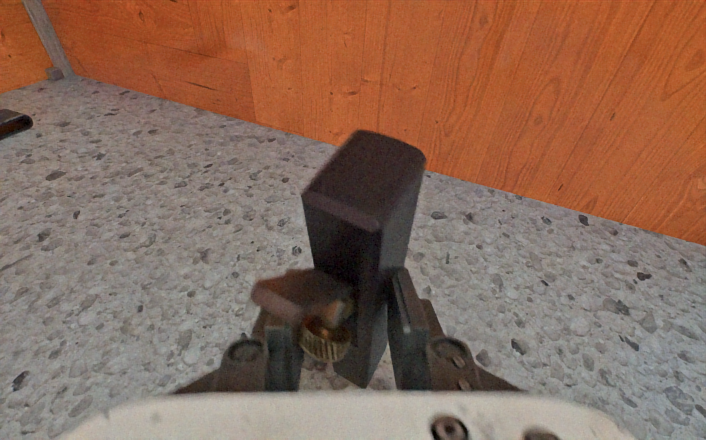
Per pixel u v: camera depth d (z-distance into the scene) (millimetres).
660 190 382
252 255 350
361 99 460
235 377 84
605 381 272
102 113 558
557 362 281
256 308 304
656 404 261
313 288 83
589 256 375
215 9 467
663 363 286
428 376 86
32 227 362
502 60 368
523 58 359
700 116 330
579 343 295
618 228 413
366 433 54
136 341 275
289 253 354
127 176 437
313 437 53
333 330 115
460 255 365
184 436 54
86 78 660
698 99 323
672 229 402
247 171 459
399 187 87
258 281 74
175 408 59
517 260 364
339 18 409
